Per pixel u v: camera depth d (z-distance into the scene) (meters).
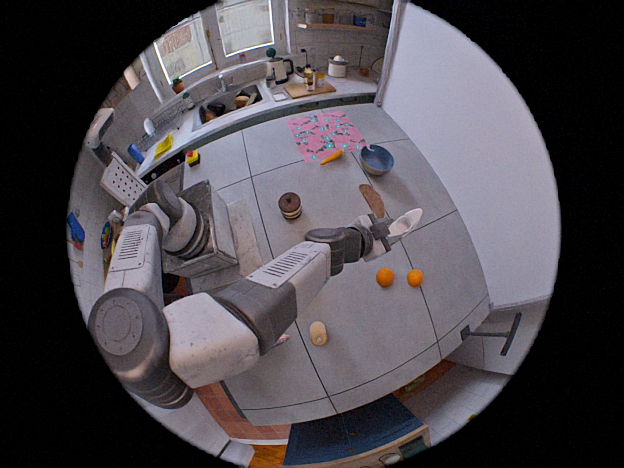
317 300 0.635
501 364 0.395
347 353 0.565
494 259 0.559
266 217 0.742
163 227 0.271
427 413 0.684
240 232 0.709
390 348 0.564
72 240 0.346
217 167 0.839
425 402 0.866
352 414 0.857
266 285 0.181
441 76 0.458
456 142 0.609
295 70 1.224
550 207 0.171
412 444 0.269
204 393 1.073
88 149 0.470
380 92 0.928
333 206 0.759
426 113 0.699
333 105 1.172
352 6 0.557
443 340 0.554
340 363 0.551
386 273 0.634
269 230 0.723
